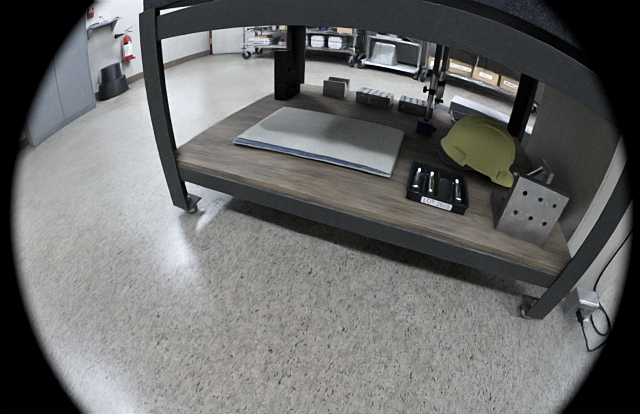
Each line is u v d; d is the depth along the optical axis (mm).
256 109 1061
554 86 290
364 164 723
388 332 614
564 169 670
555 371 463
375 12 349
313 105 1111
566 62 253
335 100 1180
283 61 1034
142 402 412
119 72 2287
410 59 3118
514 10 252
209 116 1590
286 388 501
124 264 702
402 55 3125
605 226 353
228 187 719
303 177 690
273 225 876
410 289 712
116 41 2261
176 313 610
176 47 3305
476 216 611
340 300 682
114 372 446
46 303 519
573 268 446
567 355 489
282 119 943
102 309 570
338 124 927
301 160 753
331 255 795
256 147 804
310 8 377
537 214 501
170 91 2171
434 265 777
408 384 510
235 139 816
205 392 469
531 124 2190
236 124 939
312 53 3537
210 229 846
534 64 289
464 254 566
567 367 459
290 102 1134
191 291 666
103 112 1914
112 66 2147
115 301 599
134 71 2788
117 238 779
